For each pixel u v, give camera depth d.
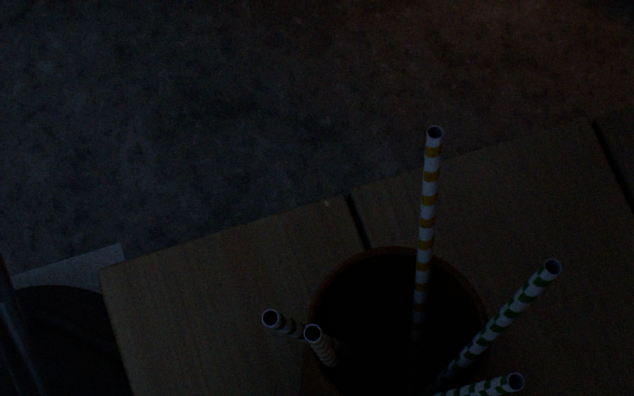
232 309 0.761
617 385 0.741
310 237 0.776
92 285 1.661
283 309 0.761
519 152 0.792
